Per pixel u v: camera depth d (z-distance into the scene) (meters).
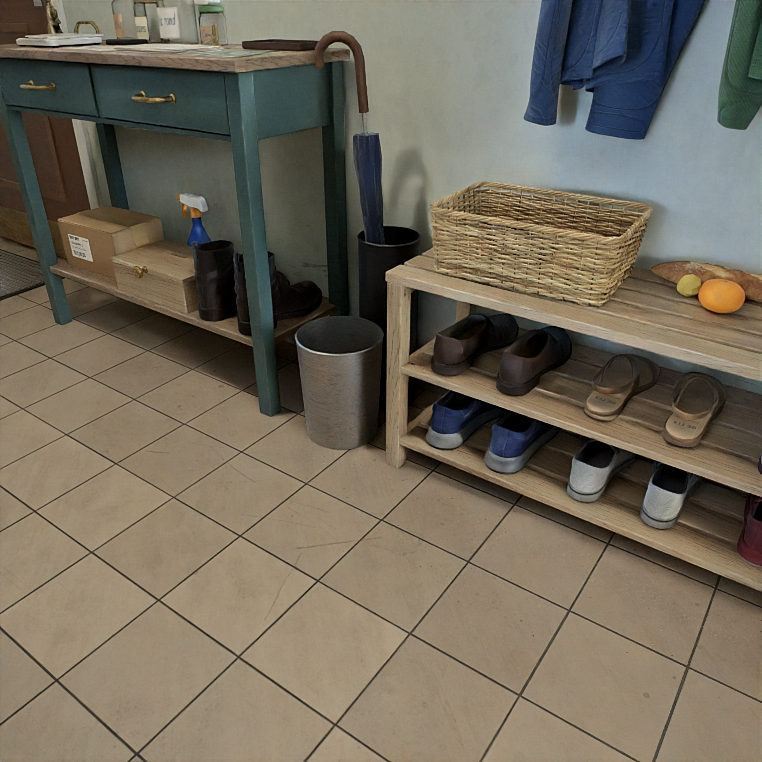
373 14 1.429
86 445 1.563
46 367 1.893
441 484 1.440
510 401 1.233
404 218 1.606
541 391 1.273
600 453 1.364
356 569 1.226
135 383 1.814
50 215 2.573
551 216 1.310
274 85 1.365
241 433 1.607
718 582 1.195
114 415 1.676
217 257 1.616
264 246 1.467
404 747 0.932
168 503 1.385
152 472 1.475
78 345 2.012
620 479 1.319
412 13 1.377
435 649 1.075
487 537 1.299
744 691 1.004
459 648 1.076
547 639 1.091
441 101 1.423
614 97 1.146
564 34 1.092
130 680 1.023
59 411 1.692
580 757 0.918
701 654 1.063
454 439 1.398
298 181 1.754
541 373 1.285
